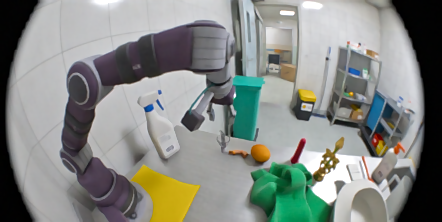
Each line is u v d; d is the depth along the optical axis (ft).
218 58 0.370
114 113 1.316
